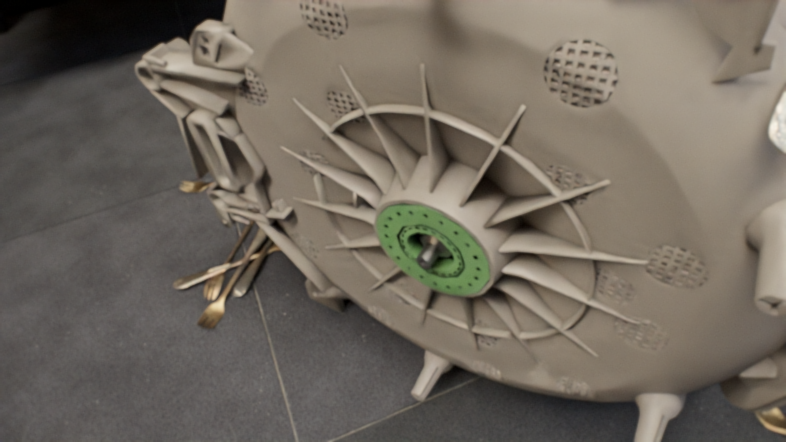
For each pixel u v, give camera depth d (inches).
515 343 18.98
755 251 11.55
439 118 13.31
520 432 23.19
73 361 27.34
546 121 11.79
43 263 31.92
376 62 13.17
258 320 28.05
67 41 49.90
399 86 13.42
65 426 25.08
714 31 9.30
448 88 12.59
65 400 25.95
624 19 9.86
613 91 10.48
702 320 13.40
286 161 18.40
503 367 20.44
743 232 11.37
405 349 26.25
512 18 10.57
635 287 13.89
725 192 10.90
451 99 12.84
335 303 27.46
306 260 22.95
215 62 16.66
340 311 27.83
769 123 10.12
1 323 29.28
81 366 27.11
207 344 27.35
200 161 21.39
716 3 9.00
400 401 24.55
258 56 15.25
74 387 26.37
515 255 16.23
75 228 33.63
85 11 53.73
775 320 12.91
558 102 11.30
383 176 16.49
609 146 11.38
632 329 15.17
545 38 10.48
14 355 27.87
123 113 41.49
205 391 25.66
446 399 24.43
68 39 50.14
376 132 14.85
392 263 20.26
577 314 15.84
